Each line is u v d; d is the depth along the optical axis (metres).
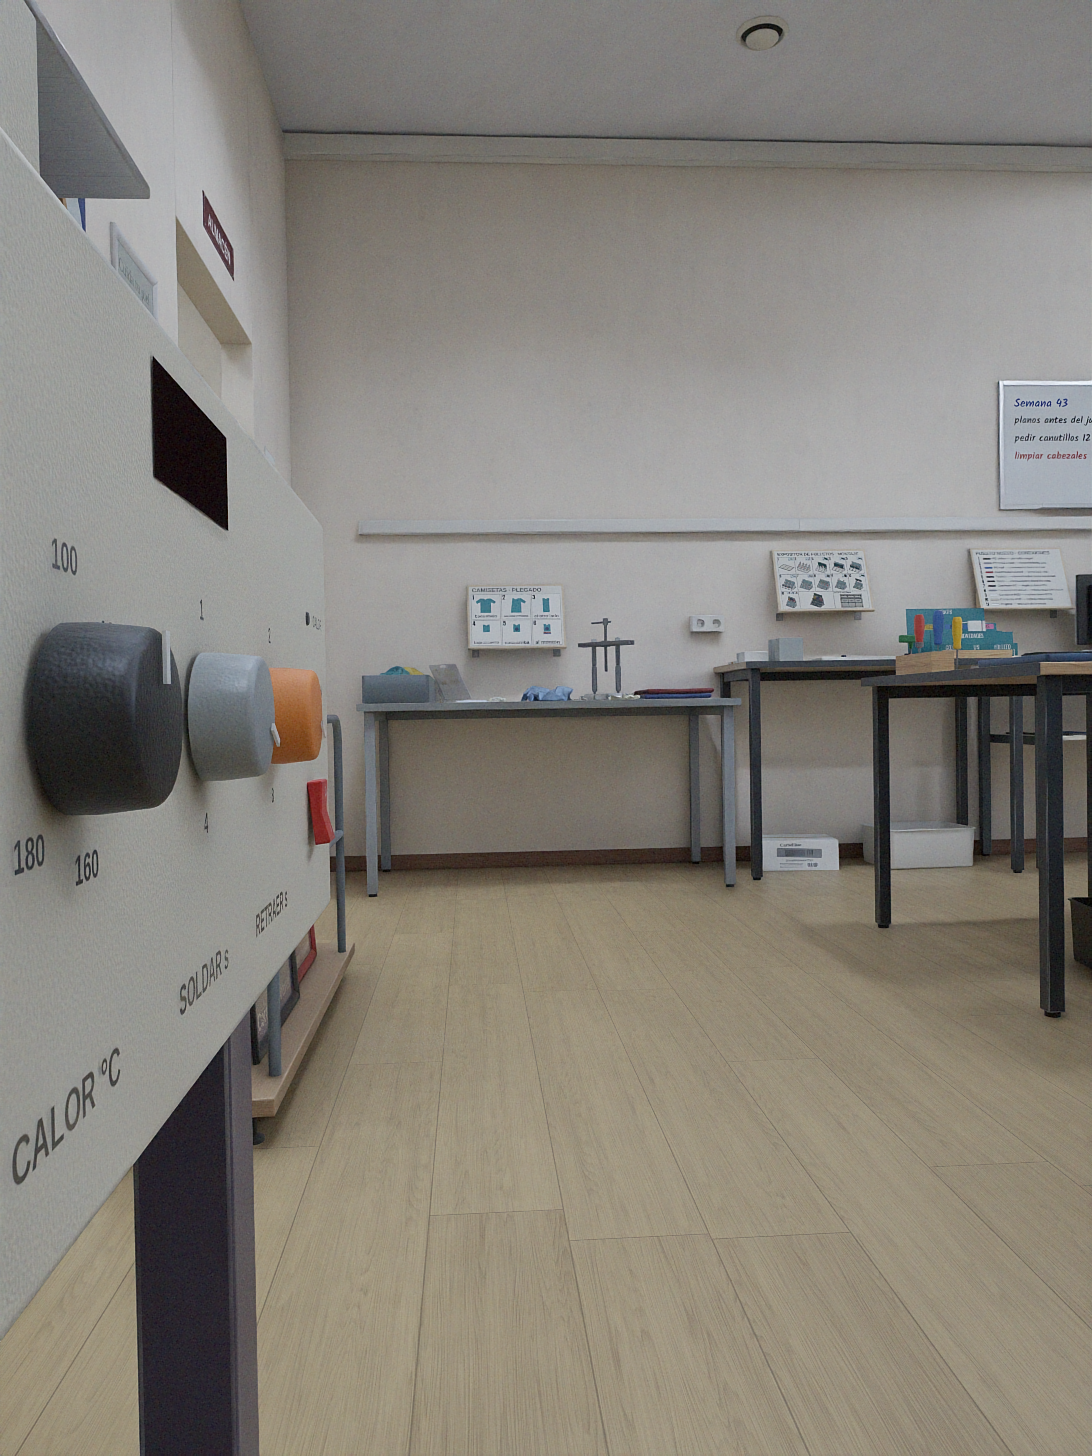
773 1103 1.934
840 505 5.020
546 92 4.517
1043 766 2.430
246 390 4.033
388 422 4.880
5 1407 1.115
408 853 4.913
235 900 0.305
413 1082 2.077
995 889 4.123
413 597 4.898
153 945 0.227
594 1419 1.081
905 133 4.890
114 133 0.273
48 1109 0.170
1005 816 5.093
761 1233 1.457
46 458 0.174
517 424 4.918
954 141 4.966
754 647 5.003
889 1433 1.052
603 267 4.933
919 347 5.034
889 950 3.127
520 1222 1.500
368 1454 1.035
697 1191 1.587
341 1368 1.172
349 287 4.860
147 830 0.224
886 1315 1.256
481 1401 1.112
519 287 4.909
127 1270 1.388
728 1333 1.225
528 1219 1.509
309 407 4.856
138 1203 0.427
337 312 4.858
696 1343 1.207
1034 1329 1.223
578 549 4.944
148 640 0.173
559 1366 1.169
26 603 0.165
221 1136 0.428
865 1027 2.382
